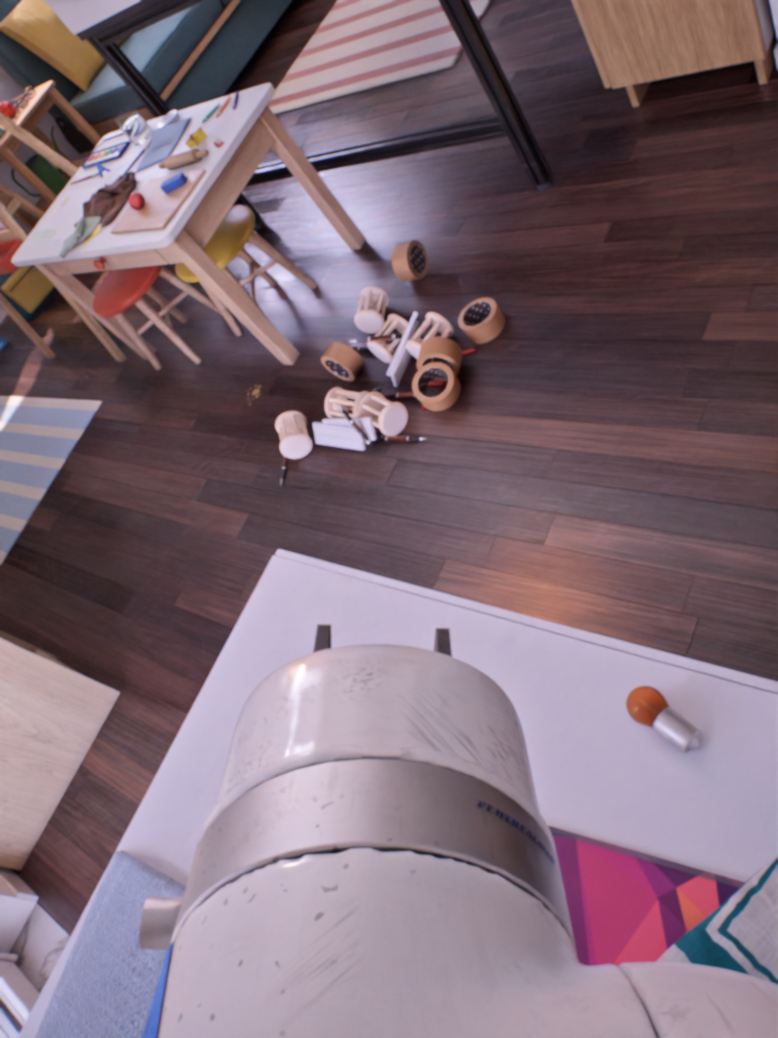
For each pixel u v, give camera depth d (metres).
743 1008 0.108
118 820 1.701
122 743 1.817
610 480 1.497
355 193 2.579
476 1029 0.106
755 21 1.713
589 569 1.423
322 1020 0.106
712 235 1.681
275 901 0.125
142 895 0.582
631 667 0.492
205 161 1.972
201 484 2.183
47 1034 0.561
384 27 3.151
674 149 1.885
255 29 3.636
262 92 2.017
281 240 2.675
